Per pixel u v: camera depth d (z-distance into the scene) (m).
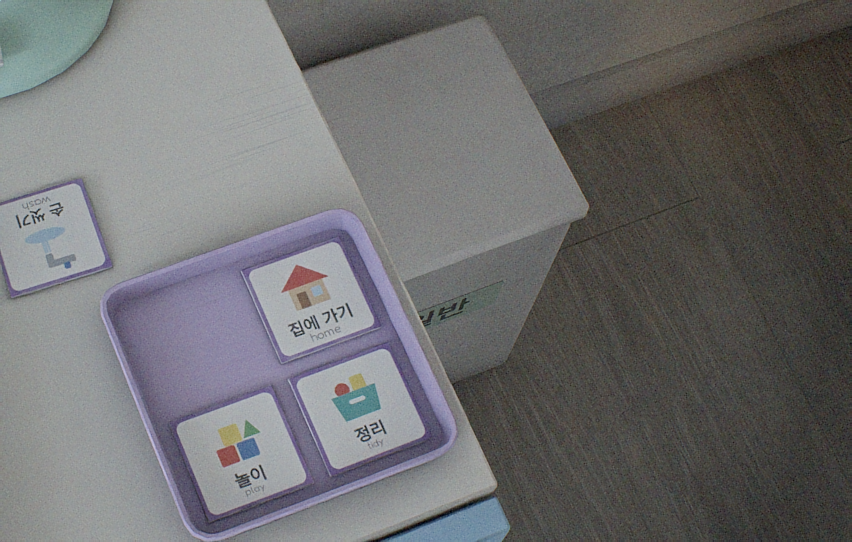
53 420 0.712
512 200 1.236
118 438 0.709
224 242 0.751
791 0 1.616
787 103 1.673
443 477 0.703
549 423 1.515
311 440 0.706
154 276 0.727
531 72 1.535
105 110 0.780
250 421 0.706
